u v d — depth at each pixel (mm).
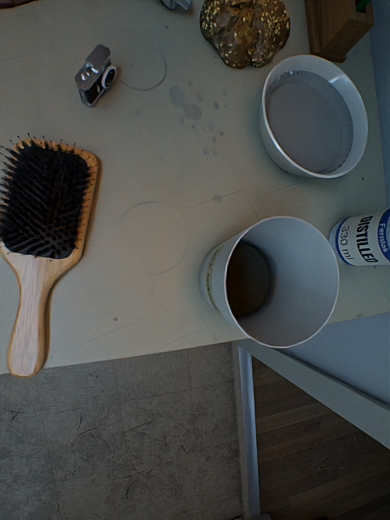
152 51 268
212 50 284
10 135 237
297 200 318
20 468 924
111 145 262
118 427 1013
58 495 961
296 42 312
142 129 269
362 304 350
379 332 403
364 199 345
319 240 207
